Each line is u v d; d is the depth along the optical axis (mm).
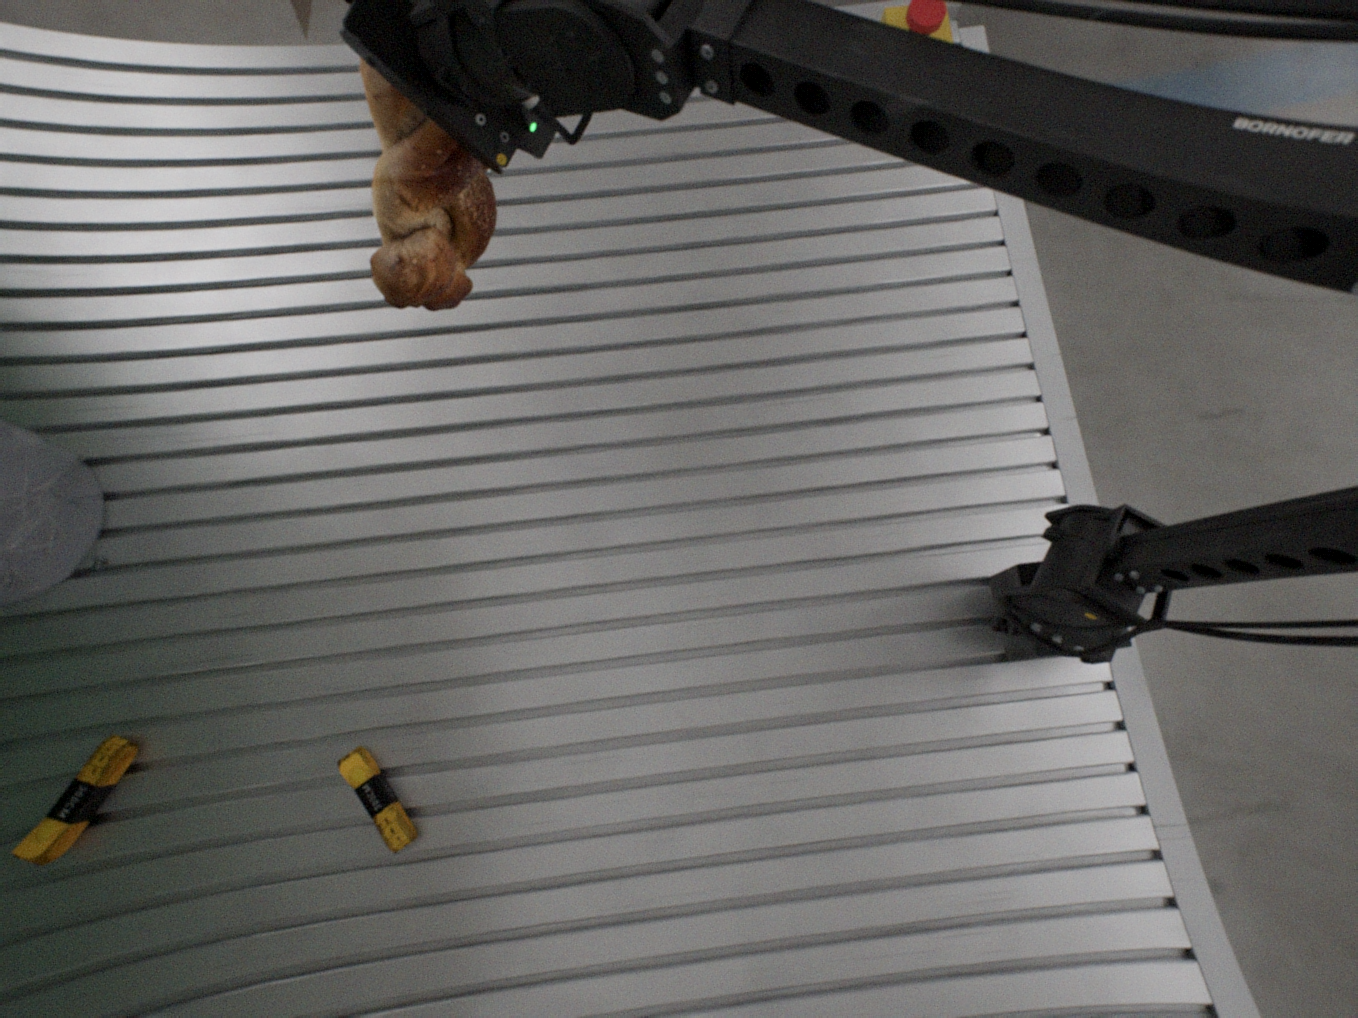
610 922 736
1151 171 304
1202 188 300
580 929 728
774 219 907
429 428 844
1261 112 1957
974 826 762
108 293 878
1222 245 316
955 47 335
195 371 849
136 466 822
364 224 896
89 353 851
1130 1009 729
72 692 779
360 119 929
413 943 718
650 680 777
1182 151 305
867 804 753
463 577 799
